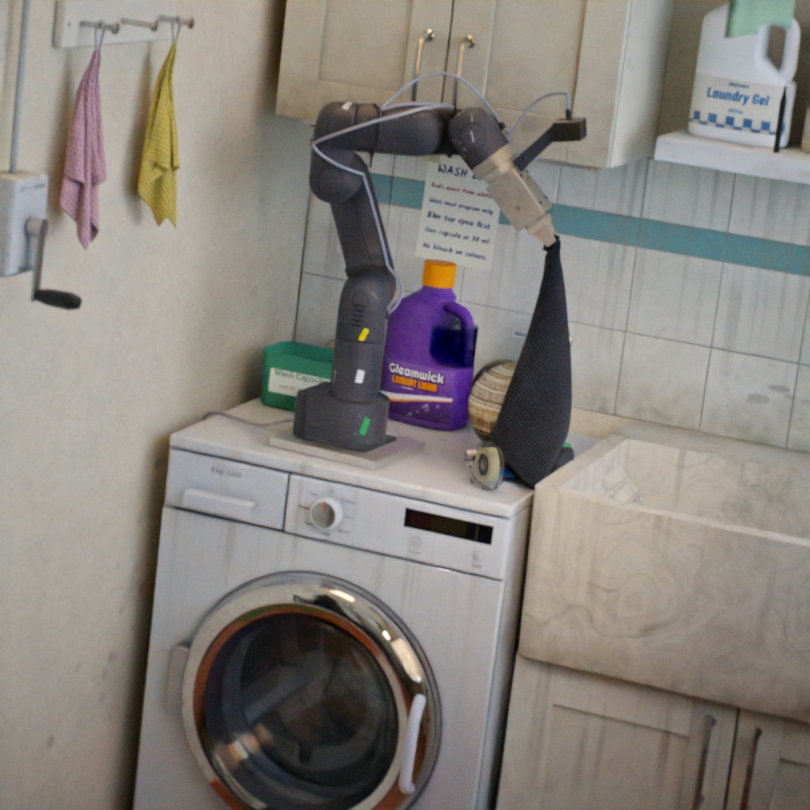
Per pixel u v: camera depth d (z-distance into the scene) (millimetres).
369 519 3886
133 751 4194
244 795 3992
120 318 3849
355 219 4062
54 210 3579
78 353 3733
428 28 4047
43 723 3846
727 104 4028
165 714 4072
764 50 4049
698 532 3722
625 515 3759
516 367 3925
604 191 4295
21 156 3458
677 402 4304
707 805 3820
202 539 4000
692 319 4273
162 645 4055
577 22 3965
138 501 4033
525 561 3929
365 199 4056
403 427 4221
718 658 3744
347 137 3909
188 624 4032
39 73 3465
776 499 4131
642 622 3778
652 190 4264
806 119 4011
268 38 4199
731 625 3728
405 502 3860
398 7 4068
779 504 4130
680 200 4250
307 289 4521
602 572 3787
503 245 4375
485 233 4383
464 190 4385
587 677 3860
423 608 3880
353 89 4109
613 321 4324
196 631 4030
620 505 3766
